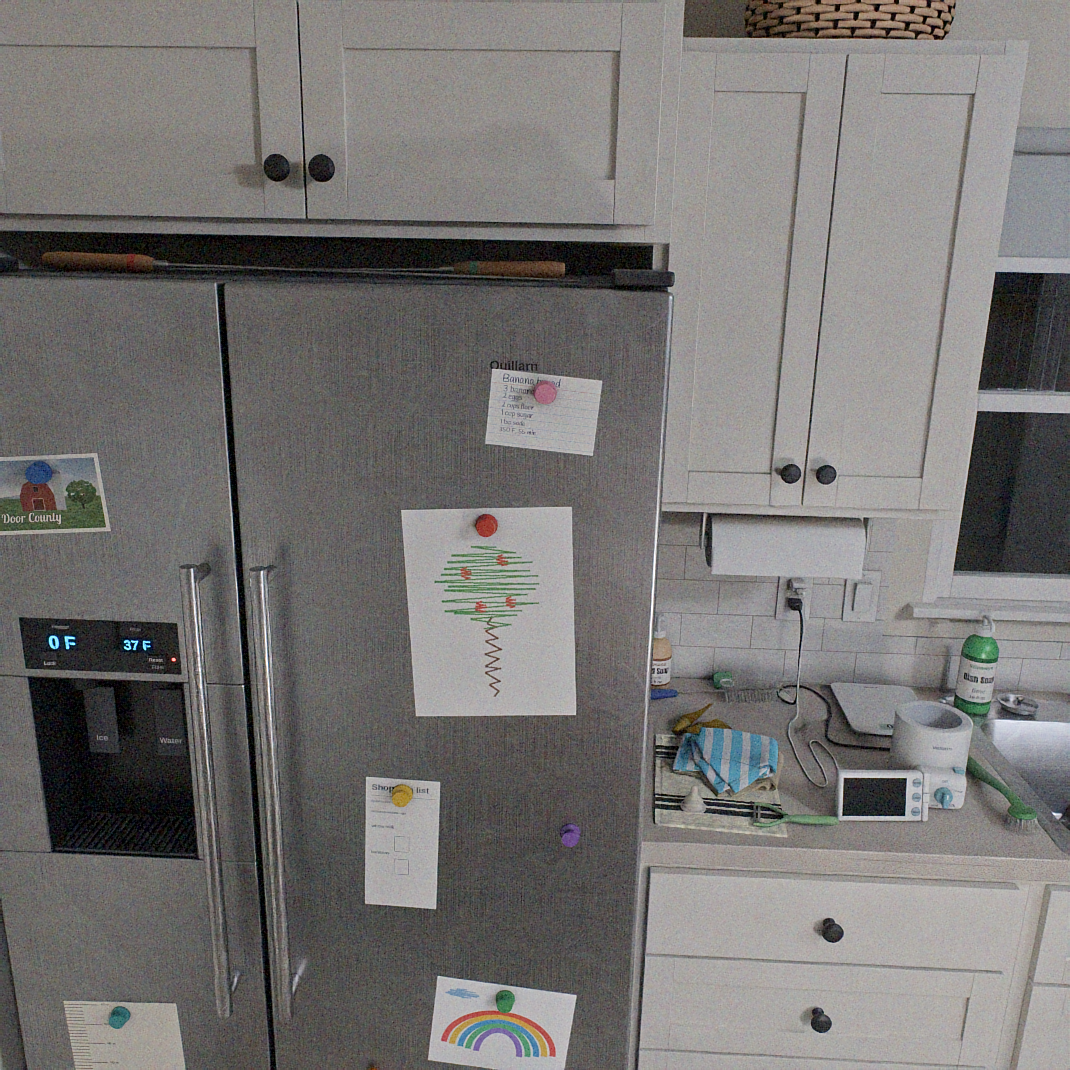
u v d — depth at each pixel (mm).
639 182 1237
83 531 1197
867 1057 1598
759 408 1606
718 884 1520
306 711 1252
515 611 1198
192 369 1135
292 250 1879
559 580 1184
